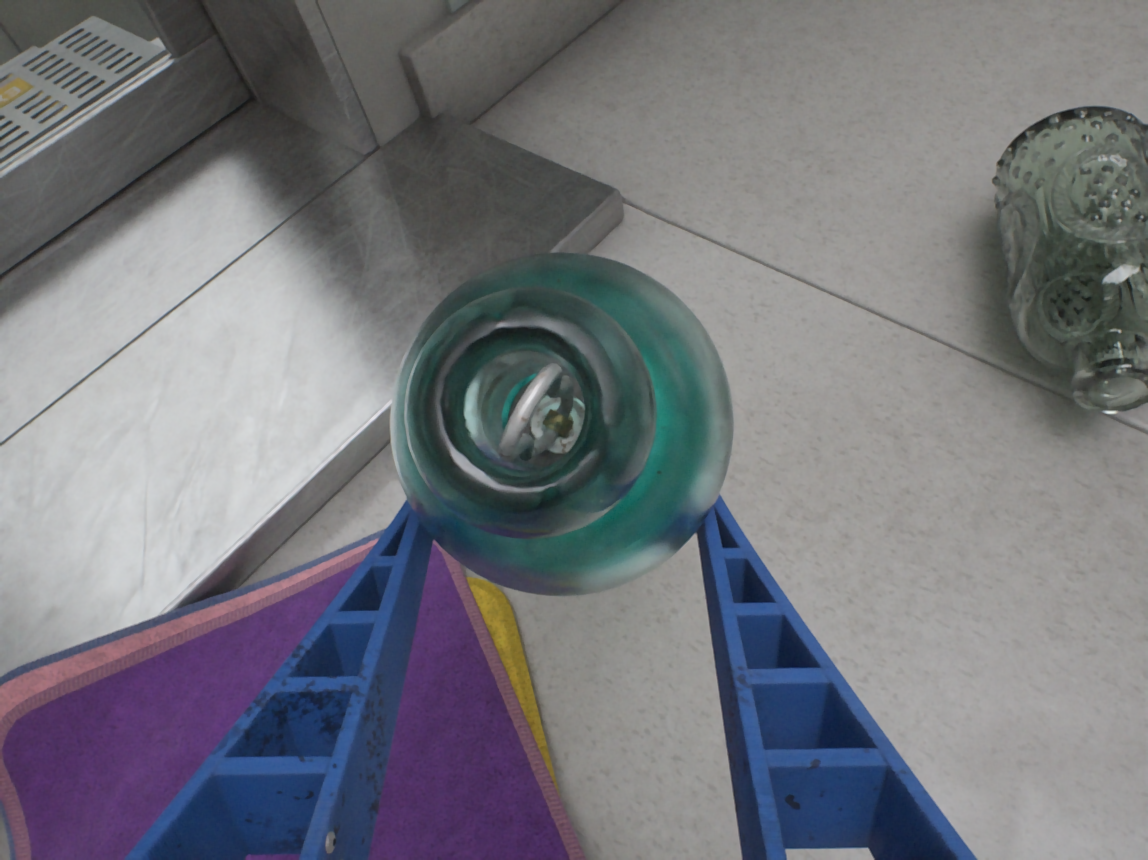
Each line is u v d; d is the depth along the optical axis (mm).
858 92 476
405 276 423
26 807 309
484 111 524
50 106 521
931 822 106
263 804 121
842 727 125
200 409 395
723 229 432
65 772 314
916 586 311
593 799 288
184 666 332
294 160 496
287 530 365
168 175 509
